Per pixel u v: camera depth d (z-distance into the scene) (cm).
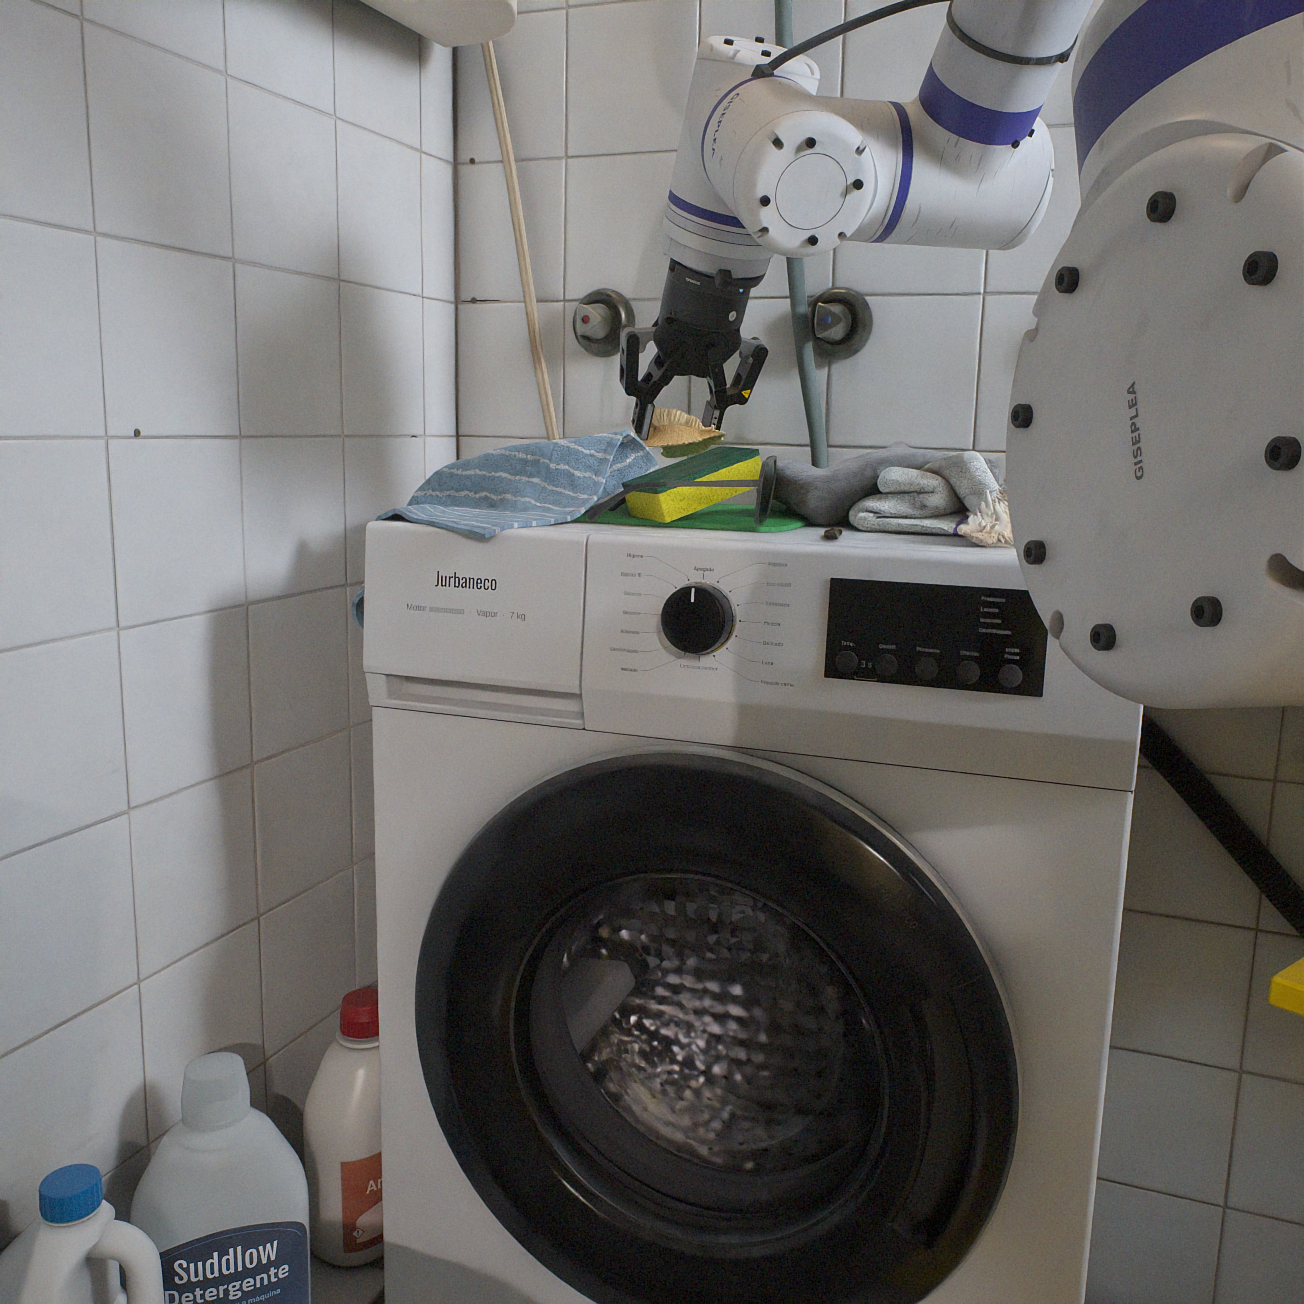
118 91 92.0
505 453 105.6
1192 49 32.9
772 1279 91.3
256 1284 99.5
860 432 124.6
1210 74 32.4
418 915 102.4
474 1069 97.1
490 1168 98.2
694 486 94.0
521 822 92.5
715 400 112.1
